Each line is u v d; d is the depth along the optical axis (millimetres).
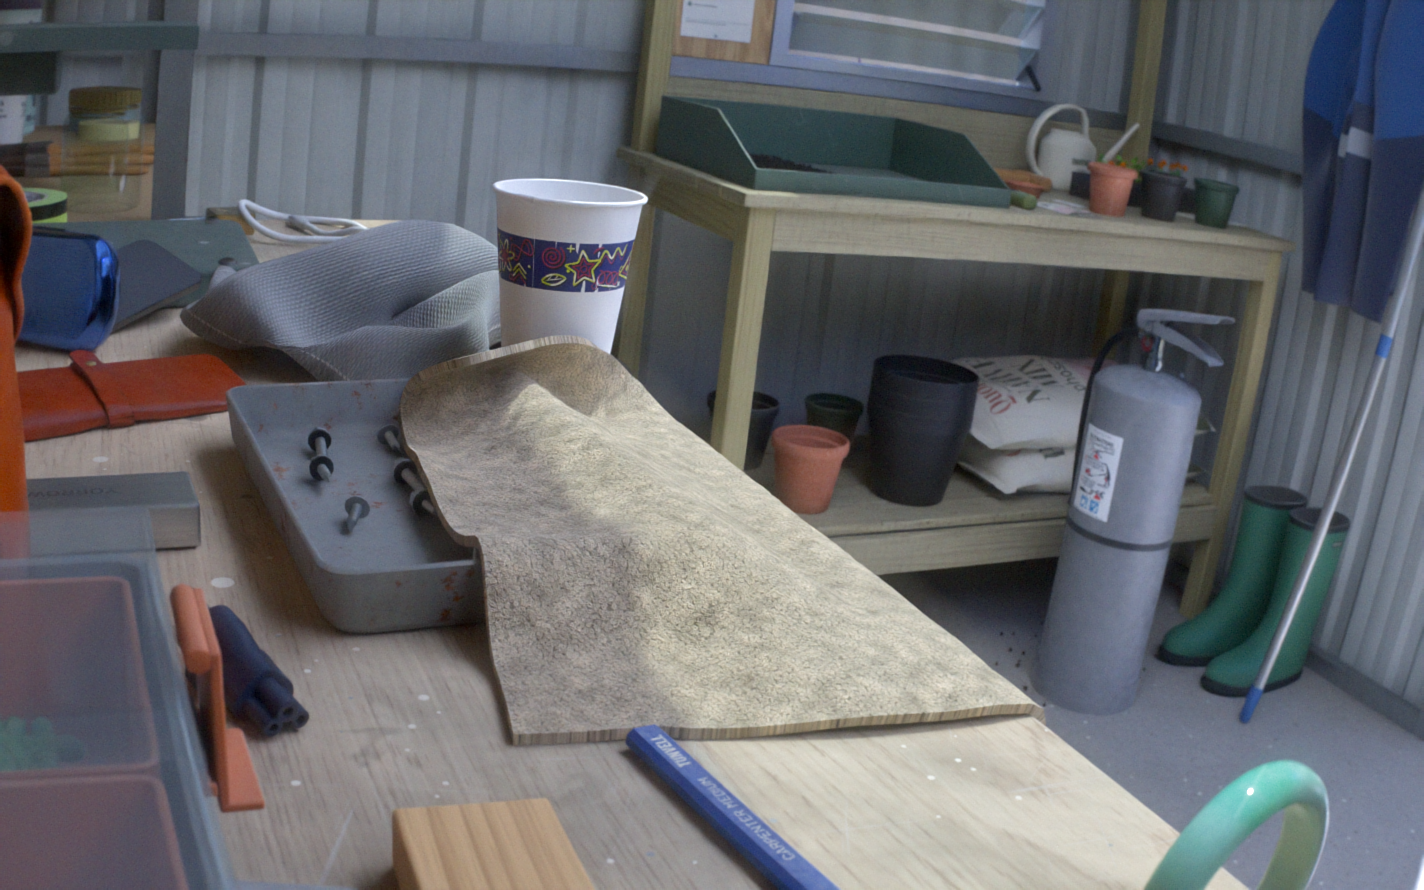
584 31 2456
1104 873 359
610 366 706
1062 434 2590
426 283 817
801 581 498
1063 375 2733
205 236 963
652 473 557
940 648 476
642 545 484
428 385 642
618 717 416
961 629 2675
